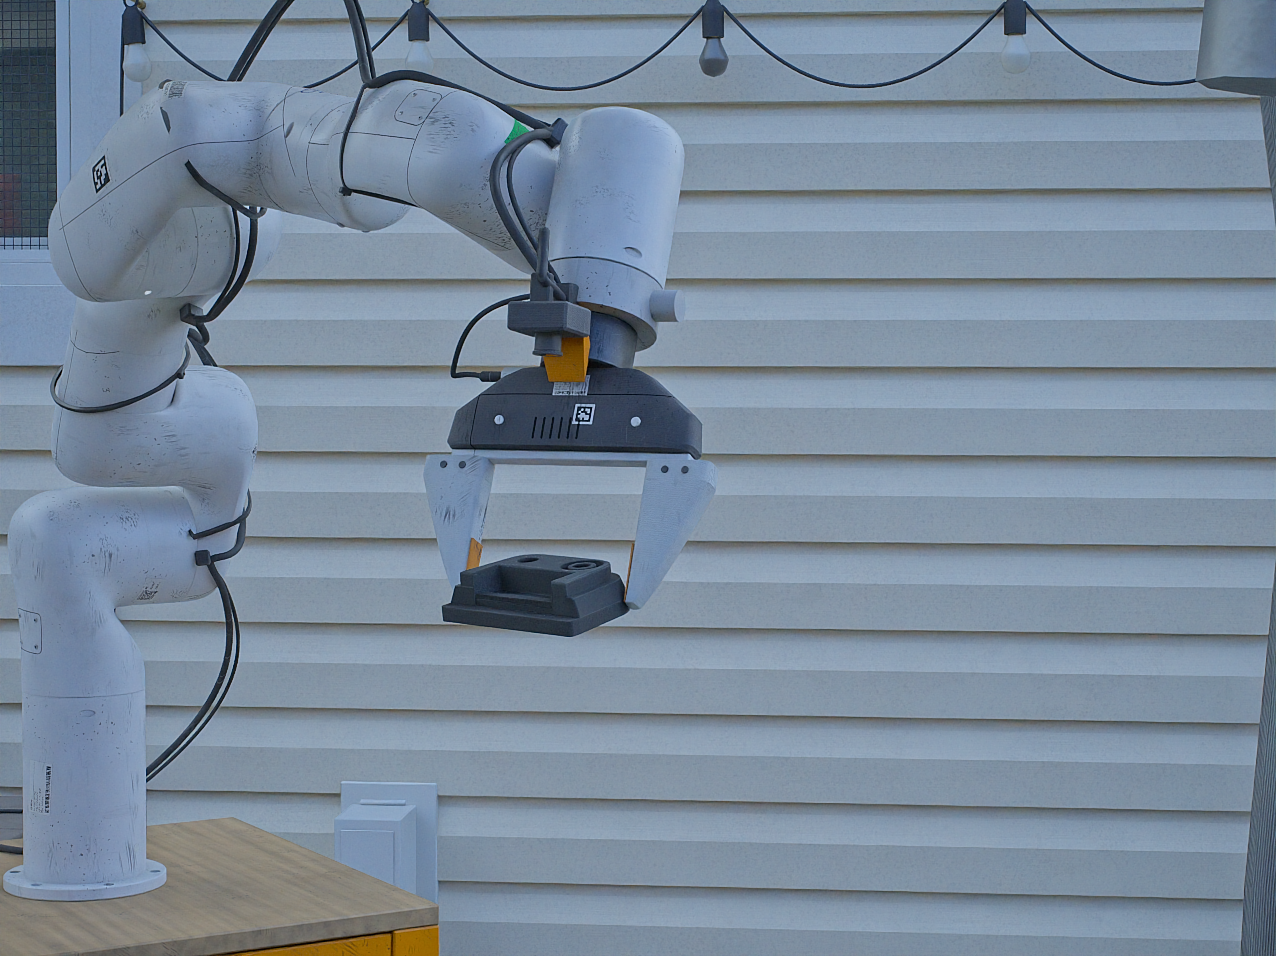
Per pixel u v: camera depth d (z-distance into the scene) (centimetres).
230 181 154.3
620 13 301.6
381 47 305.3
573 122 137.1
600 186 134.0
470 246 304.8
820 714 303.0
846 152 299.6
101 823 179.5
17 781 313.7
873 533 301.3
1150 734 300.0
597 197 133.8
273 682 309.7
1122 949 300.5
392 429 306.8
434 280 306.7
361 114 141.4
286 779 310.1
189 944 166.6
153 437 175.5
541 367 133.9
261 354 308.0
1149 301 297.4
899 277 299.6
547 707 306.4
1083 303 298.2
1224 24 16.6
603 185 134.0
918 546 302.1
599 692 305.6
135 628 312.4
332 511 308.0
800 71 294.5
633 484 304.4
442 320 305.5
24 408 311.4
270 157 153.3
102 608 179.1
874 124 299.8
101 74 308.1
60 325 310.1
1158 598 298.2
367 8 304.8
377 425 307.0
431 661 307.7
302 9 305.6
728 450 302.7
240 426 179.9
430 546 308.1
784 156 300.4
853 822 303.9
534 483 305.7
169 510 183.0
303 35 306.7
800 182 300.3
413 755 308.3
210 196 154.5
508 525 305.8
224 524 183.2
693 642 305.1
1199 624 297.8
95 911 174.4
